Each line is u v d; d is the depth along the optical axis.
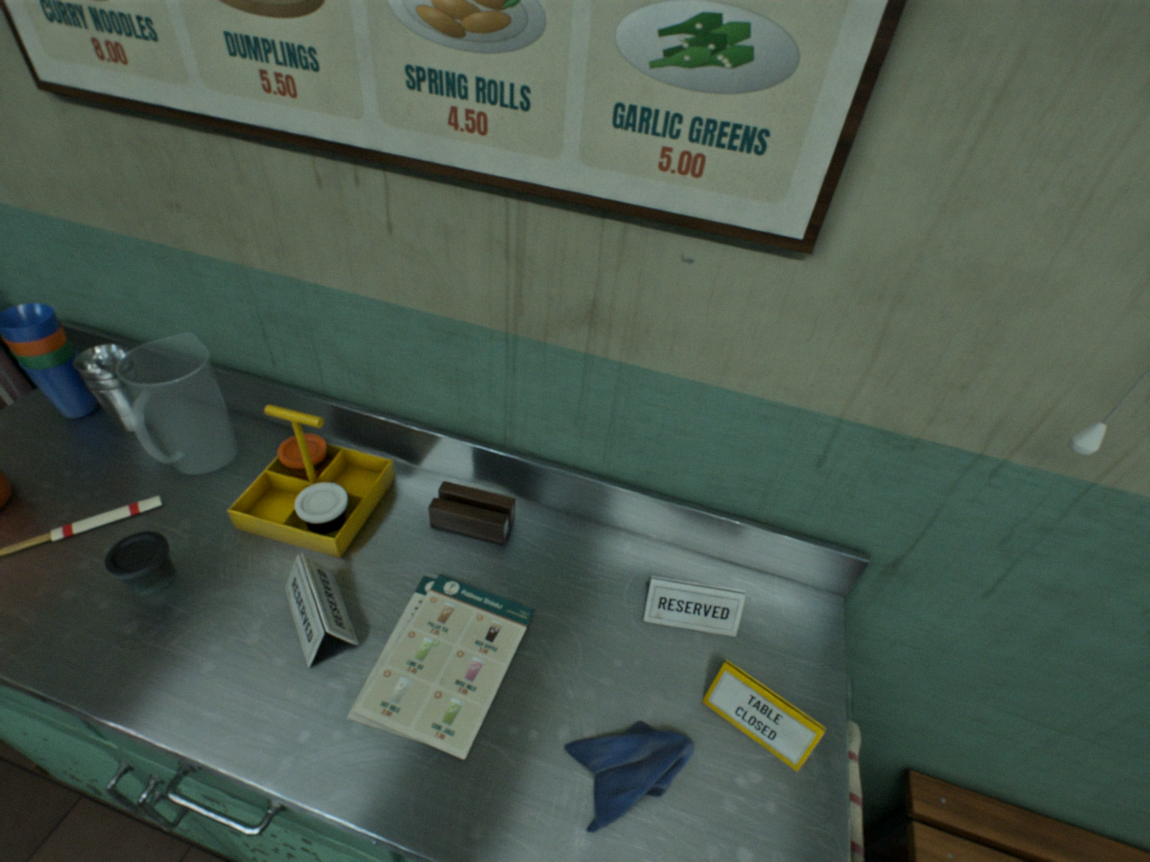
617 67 0.555
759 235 0.611
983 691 0.969
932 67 0.501
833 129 0.534
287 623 0.796
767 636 0.844
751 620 0.861
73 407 1.022
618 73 0.558
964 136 0.523
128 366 0.965
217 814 0.719
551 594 0.864
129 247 0.929
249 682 0.736
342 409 0.989
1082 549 0.747
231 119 0.713
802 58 0.509
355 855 0.795
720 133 0.563
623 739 0.693
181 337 1.028
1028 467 0.700
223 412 1.080
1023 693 0.943
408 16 0.583
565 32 0.550
